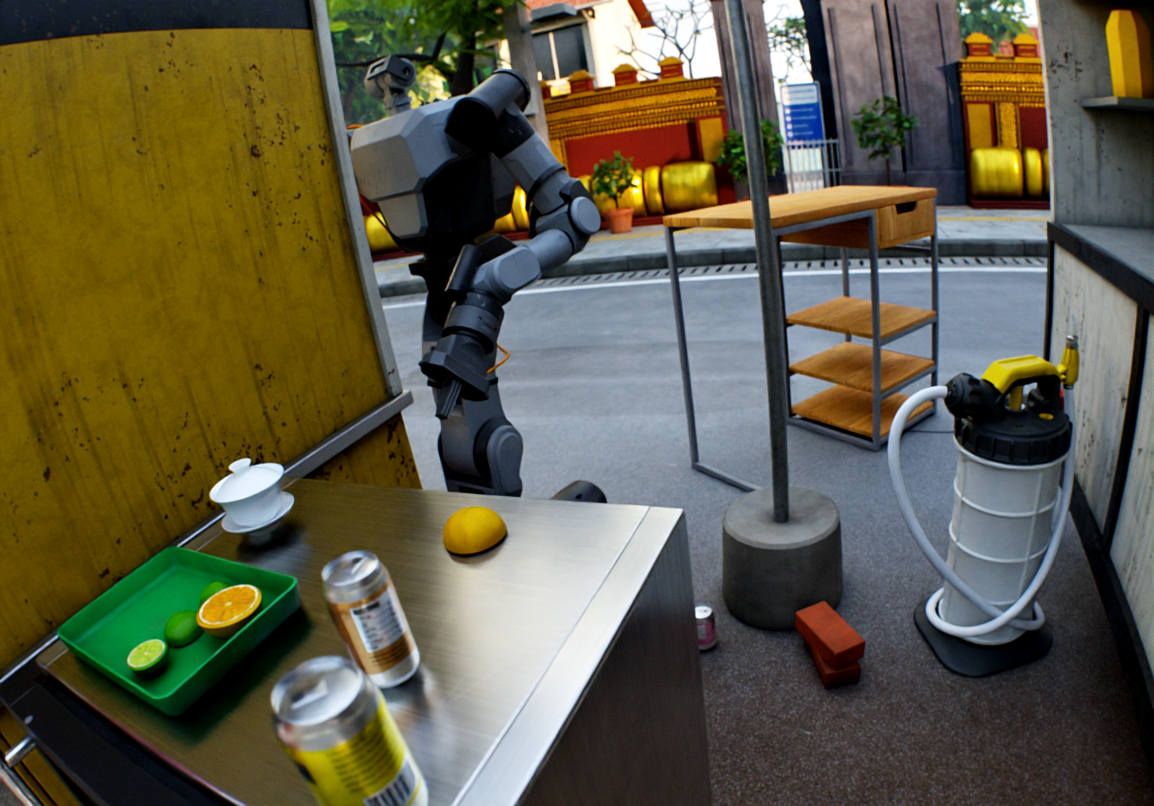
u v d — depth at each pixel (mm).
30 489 639
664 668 635
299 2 988
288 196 1038
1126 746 1087
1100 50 1345
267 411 1027
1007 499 1291
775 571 1666
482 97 1112
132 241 769
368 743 322
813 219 2037
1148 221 1481
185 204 847
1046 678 1345
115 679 486
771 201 2409
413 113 1175
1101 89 1392
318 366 1133
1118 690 1233
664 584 626
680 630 681
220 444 938
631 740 556
